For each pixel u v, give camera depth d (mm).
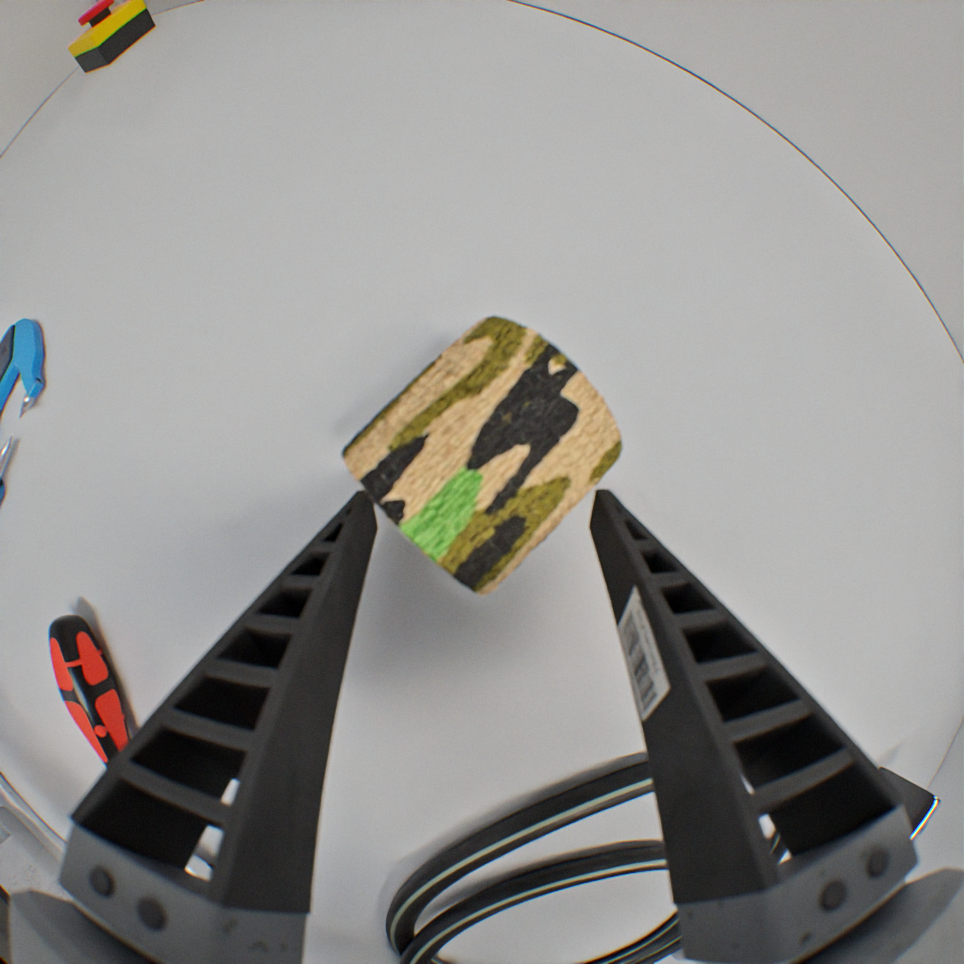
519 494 82
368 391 128
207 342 121
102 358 114
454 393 82
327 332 126
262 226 124
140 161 115
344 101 128
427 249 131
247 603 121
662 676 60
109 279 115
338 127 128
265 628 61
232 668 52
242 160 123
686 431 140
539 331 134
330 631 70
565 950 129
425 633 128
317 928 114
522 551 91
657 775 55
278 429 124
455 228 132
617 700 134
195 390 120
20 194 97
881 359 160
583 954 130
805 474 147
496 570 89
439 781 126
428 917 122
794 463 146
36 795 88
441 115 133
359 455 84
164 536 118
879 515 155
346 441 126
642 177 143
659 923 136
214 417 121
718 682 53
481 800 127
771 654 53
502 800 128
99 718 89
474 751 128
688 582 73
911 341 167
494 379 82
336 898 117
